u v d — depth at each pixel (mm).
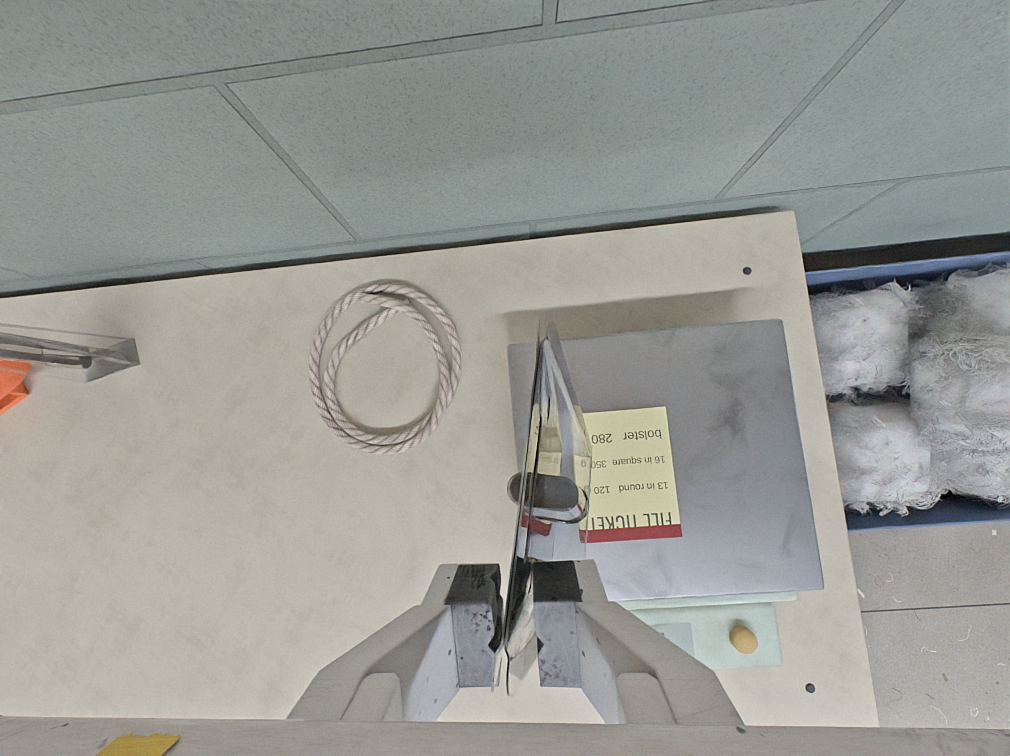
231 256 426
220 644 396
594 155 309
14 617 412
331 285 422
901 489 470
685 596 329
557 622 69
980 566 1075
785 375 339
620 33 210
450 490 395
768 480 333
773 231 397
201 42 196
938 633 1067
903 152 341
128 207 325
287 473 407
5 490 425
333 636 389
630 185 356
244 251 418
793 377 383
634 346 350
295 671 389
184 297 432
